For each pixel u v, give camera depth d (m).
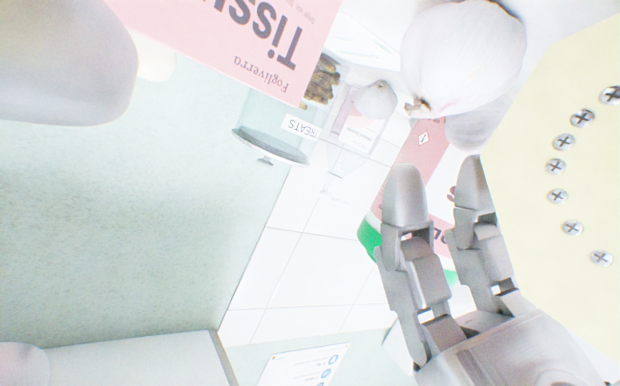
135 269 0.563
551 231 0.075
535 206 0.077
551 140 0.073
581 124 0.069
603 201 0.069
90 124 0.056
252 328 0.773
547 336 0.179
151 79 0.346
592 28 0.067
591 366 0.177
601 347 0.073
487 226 0.212
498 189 0.082
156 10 0.135
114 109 0.057
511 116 0.078
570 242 0.073
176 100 0.484
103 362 0.555
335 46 0.307
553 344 0.177
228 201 0.600
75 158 0.452
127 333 0.610
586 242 0.072
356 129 0.555
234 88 0.520
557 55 0.071
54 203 0.462
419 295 0.170
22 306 0.500
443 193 0.294
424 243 0.187
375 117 0.417
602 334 0.073
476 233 0.205
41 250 0.480
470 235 0.205
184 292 0.636
